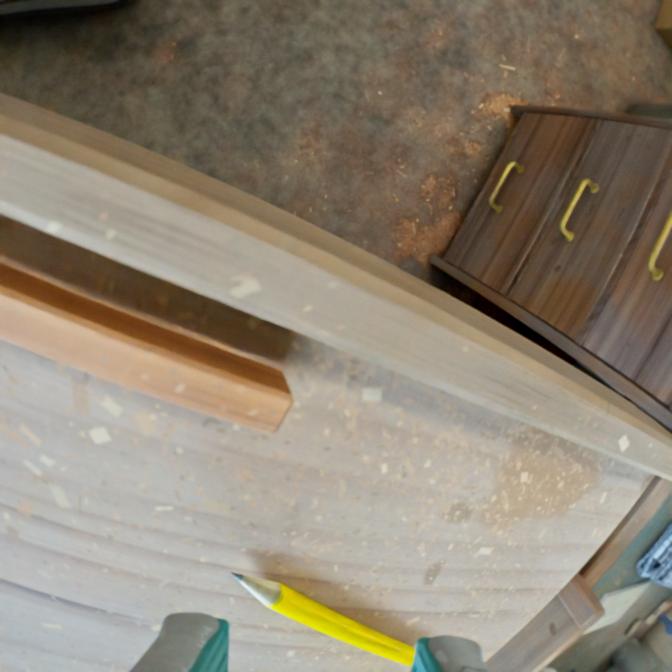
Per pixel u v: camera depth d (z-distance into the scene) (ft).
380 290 0.233
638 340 1.888
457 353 0.258
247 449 0.303
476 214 3.288
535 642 1.553
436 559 0.411
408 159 3.281
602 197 2.303
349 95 2.979
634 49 3.303
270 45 2.698
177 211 0.189
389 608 0.429
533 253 2.678
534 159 2.901
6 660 0.338
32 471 0.266
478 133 3.326
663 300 1.819
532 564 0.475
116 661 0.370
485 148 3.391
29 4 1.782
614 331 2.024
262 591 0.339
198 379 0.238
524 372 0.279
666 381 1.698
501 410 0.292
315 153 3.096
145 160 0.225
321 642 0.427
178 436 0.285
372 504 0.354
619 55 3.300
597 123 2.453
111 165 0.176
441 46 2.966
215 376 0.239
